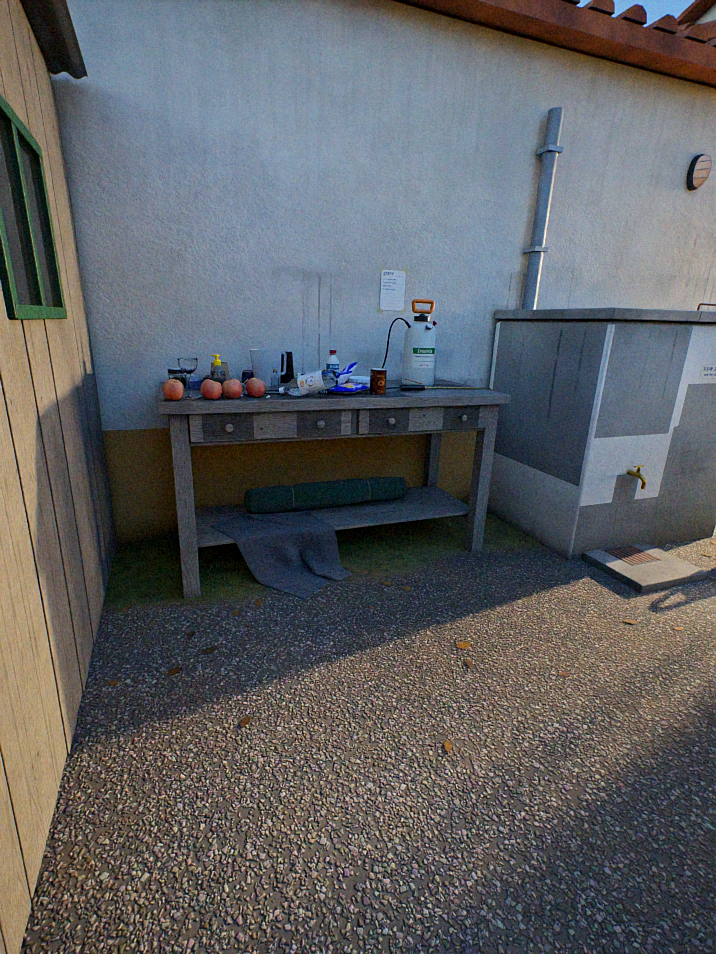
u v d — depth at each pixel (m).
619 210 3.076
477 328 2.959
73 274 1.955
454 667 1.730
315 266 2.519
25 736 1.010
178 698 1.551
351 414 2.115
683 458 2.642
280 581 2.249
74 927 0.982
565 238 2.997
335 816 1.202
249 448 2.670
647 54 2.710
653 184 3.110
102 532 2.109
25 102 1.469
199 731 1.432
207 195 2.260
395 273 2.677
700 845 1.176
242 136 2.244
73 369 1.781
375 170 2.490
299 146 2.337
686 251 3.361
